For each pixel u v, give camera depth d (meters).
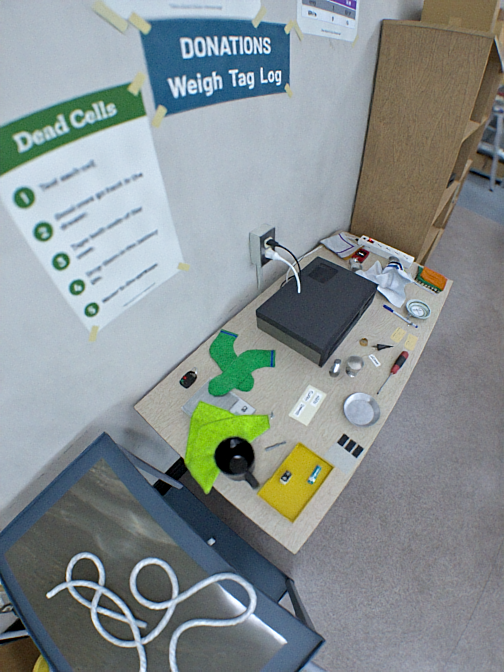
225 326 0.940
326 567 1.062
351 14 0.529
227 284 0.861
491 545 1.004
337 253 1.126
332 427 0.719
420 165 0.938
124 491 0.572
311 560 1.086
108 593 0.427
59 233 0.397
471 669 0.687
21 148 0.279
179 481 1.210
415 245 1.202
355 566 1.052
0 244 0.329
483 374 1.581
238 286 0.913
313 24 0.481
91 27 0.238
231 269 0.836
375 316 0.938
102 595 0.436
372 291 0.881
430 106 0.751
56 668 0.331
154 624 0.408
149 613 0.421
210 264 0.751
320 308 0.844
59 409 0.579
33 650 0.744
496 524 1.059
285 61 0.509
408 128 0.863
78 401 0.617
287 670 0.354
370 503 1.216
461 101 0.670
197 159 0.526
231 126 0.534
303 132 0.719
